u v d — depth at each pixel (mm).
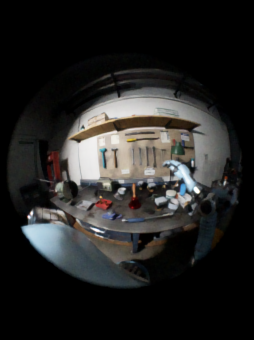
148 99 712
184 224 216
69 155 1194
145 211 446
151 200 580
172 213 328
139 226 314
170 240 420
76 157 1155
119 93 830
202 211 86
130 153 934
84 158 1117
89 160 1101
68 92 1022
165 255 292
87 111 921
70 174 1277
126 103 801
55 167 815
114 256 405
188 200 341
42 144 1133
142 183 829
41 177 1204
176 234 420
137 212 449
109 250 503
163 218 332
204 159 678
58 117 1310
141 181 875
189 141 706
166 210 399
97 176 1122
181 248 280
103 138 966
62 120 1273
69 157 1202
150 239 540
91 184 1150
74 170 1223
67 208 441
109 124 742
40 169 1176
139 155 916
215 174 616
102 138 969
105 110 887
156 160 882
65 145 1184
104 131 934
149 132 817
